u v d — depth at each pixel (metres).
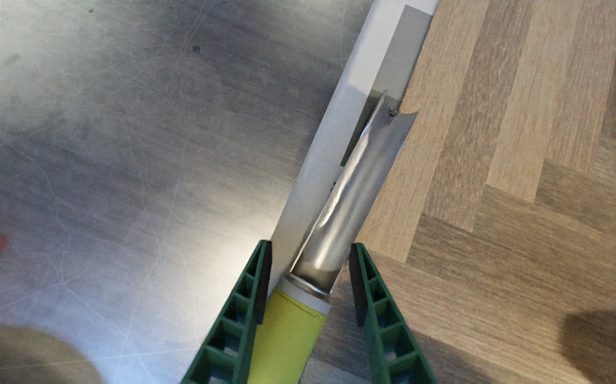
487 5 0.173
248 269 0.114
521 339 0.139
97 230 0.134
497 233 0.148
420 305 0.138
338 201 0.141
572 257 0.149
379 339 0.090
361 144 0.146
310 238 0.133
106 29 0.152
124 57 0.150
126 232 0.135
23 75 0.144
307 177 0.146
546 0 0.177
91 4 0.154
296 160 0.148
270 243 0.127
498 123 0.159
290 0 0.164
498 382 0.135
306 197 0.144
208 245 0.137
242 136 0.148
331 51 0.161
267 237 0.140
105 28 0.152
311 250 0.135
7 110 0.141
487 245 0.146
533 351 0.139
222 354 0.084
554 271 0.147
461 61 0.164
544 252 0.148
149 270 0.133
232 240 0.138
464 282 0.142
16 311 0.126
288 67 0.157
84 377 0.123
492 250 0.146
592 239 0.152
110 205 0.137
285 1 0.164
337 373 0.130
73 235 0.133
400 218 0.145
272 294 0.120
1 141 0.138
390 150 0.147
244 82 0.153
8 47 0.146
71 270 0.130
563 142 0.160
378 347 0.088
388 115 0.154
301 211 0.143
